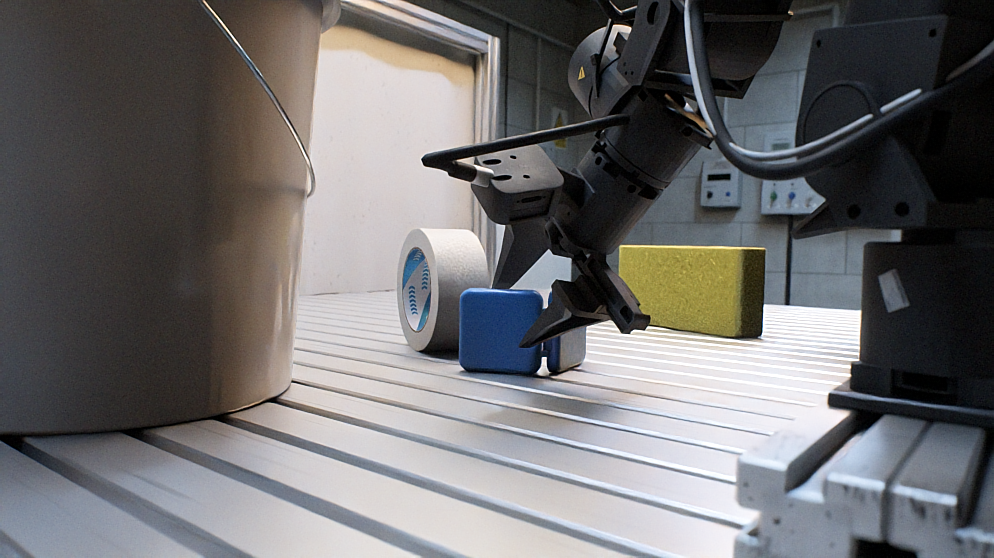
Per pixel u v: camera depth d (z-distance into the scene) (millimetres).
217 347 387
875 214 256
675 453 339
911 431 233
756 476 200
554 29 3574
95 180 339
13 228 333
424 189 1509
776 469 196
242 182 387
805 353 670
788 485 195
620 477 302
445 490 289
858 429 261
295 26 413
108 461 311
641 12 402
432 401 440
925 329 252
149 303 358
